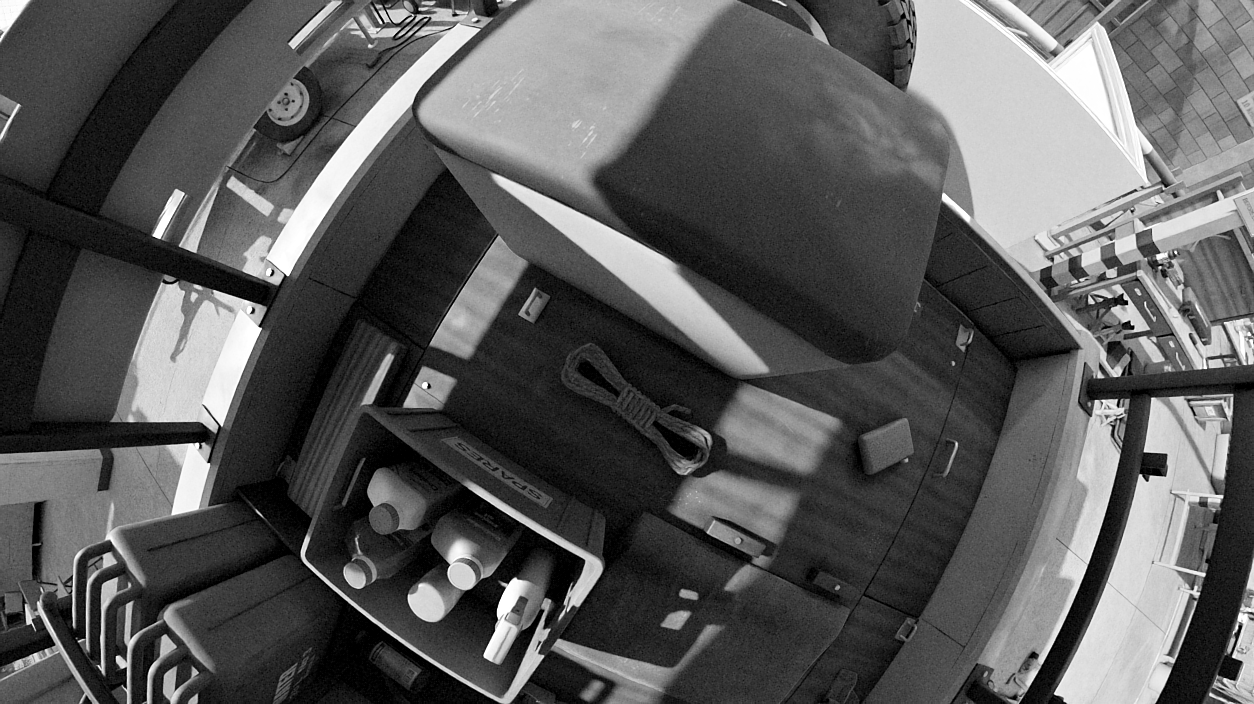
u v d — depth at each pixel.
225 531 0.432
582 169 0.292
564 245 0.469
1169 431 1.701
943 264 0.658
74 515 1.612
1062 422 0.512
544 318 0.678
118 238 0.216
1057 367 0.569
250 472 0.558
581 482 0.651
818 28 0.521
